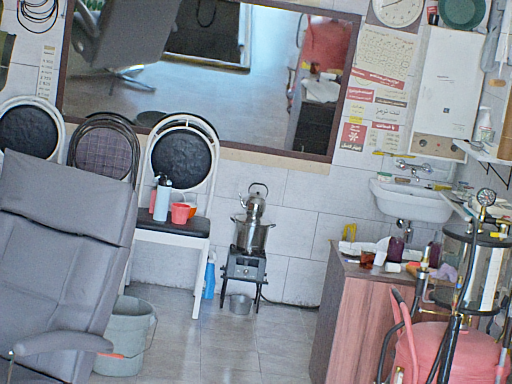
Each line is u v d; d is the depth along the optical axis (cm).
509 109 560.6
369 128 673.1
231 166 673.7
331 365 508.1
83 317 408.2
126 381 526.3
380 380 411.6
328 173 671.1
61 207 419.7
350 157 676.2
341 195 680.6
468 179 649.6
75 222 416.7
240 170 674.5
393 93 669.8
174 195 675.6
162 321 620.3
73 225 417.1
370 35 661.8
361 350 507.4
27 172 427.0
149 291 671.1
